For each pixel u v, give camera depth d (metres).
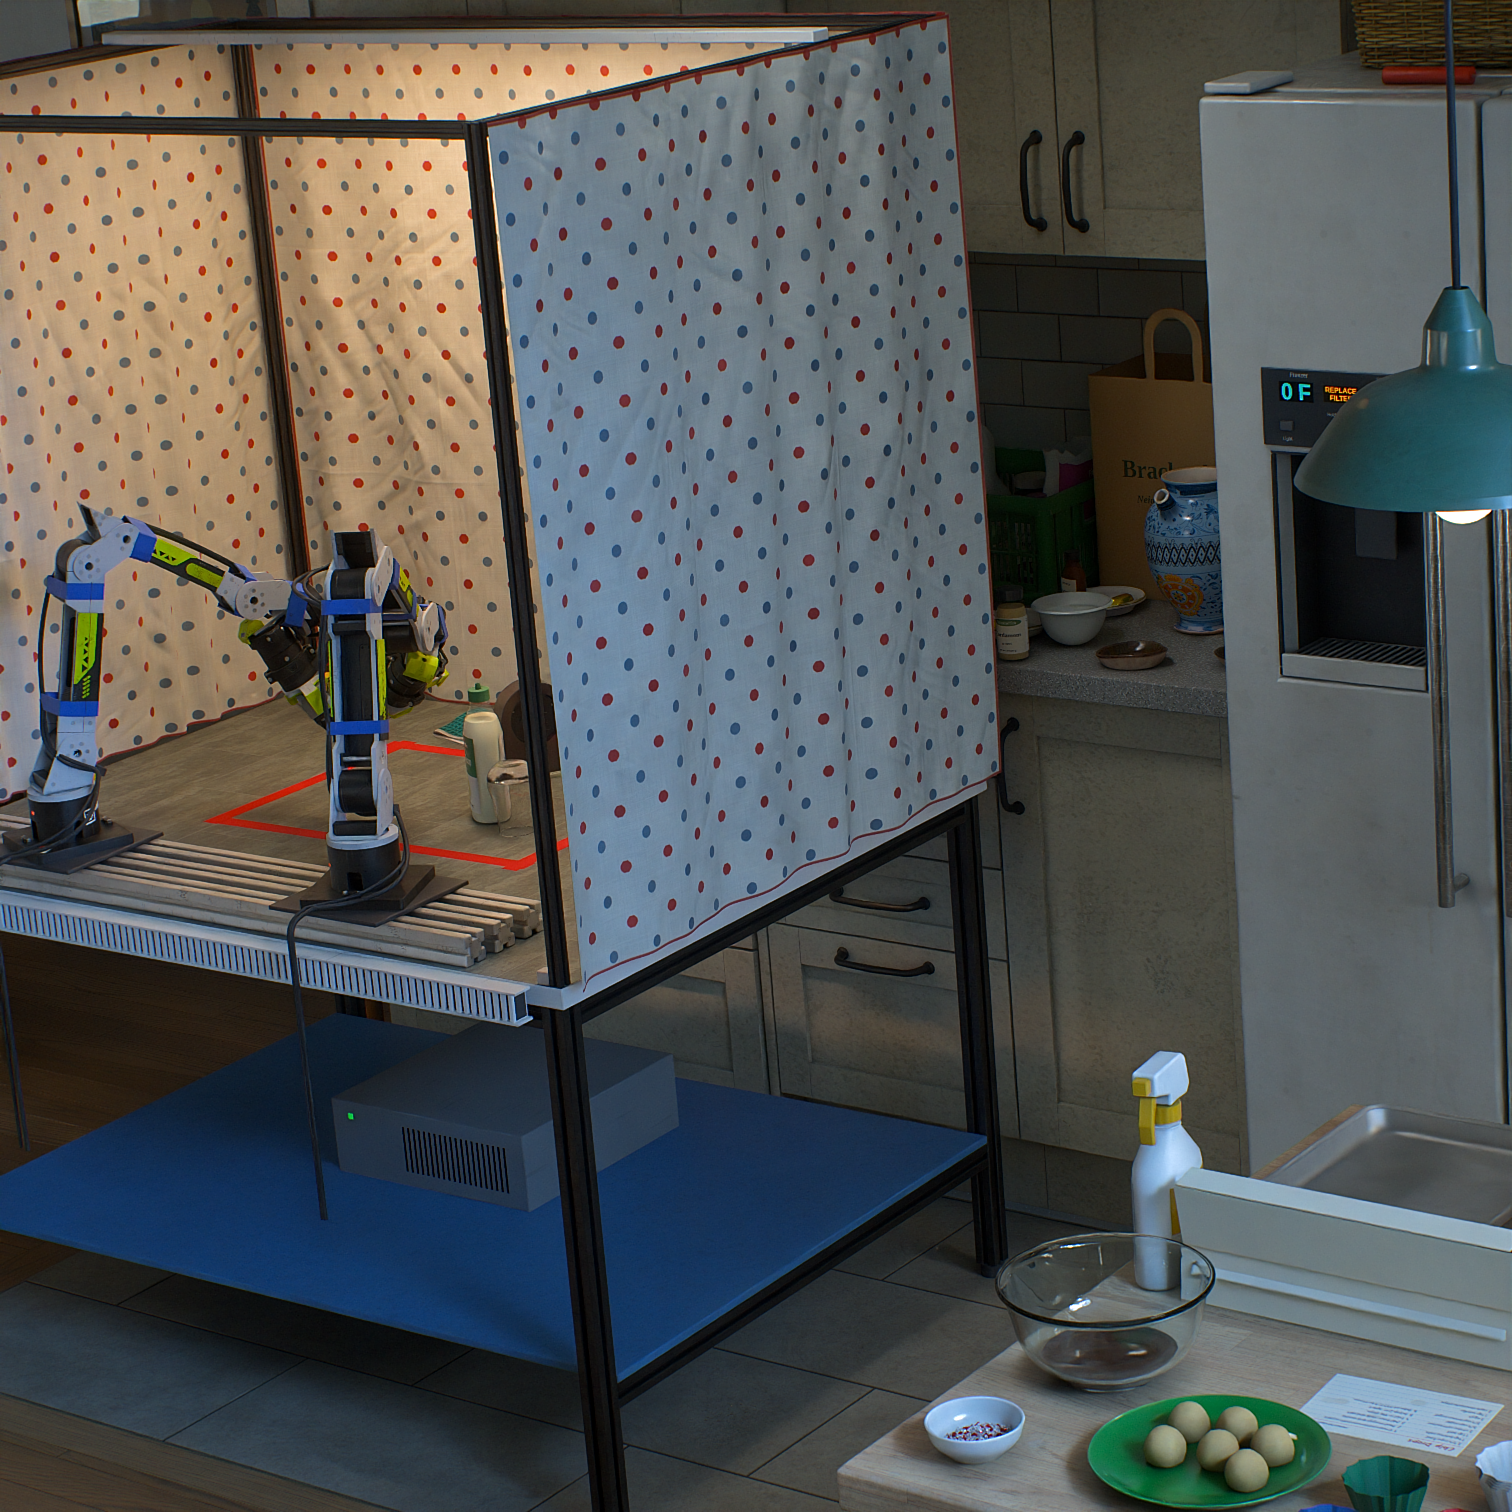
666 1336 5.150
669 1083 5.829
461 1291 5.341
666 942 4.978
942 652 5.444
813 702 5.203
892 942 5.957
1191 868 5.592
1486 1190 3.703
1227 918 5.578
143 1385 5.676
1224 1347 3.426
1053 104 5.678
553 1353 5.127
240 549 6.193
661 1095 5.815
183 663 6.154
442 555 6.113
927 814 5.489
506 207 4.577
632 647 4.860
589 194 4.711
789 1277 5.346
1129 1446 3.238
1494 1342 3.335
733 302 4.964
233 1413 5.562
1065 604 5.751
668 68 5.610
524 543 4.704
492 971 4.937
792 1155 5.714
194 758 5.994
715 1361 5.600
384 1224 5.587
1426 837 5.111
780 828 5.162
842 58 5.101
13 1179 5.867
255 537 6.226
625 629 4.848
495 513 6.056
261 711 6.226
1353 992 5.246
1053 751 5.682
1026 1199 6.017
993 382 6.286
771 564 5.077
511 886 5.263
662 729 4.915
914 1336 5.627
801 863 5.236
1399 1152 3.808
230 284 6.132
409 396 6.067
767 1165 5.685
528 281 4.619
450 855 5.417
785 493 5.114
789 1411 5.427
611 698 4.851
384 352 6.096
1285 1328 3.453
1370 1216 3.372
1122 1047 5.754
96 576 5.357
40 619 5.878
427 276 5.983
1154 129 5.597
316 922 5.095
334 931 5.088
